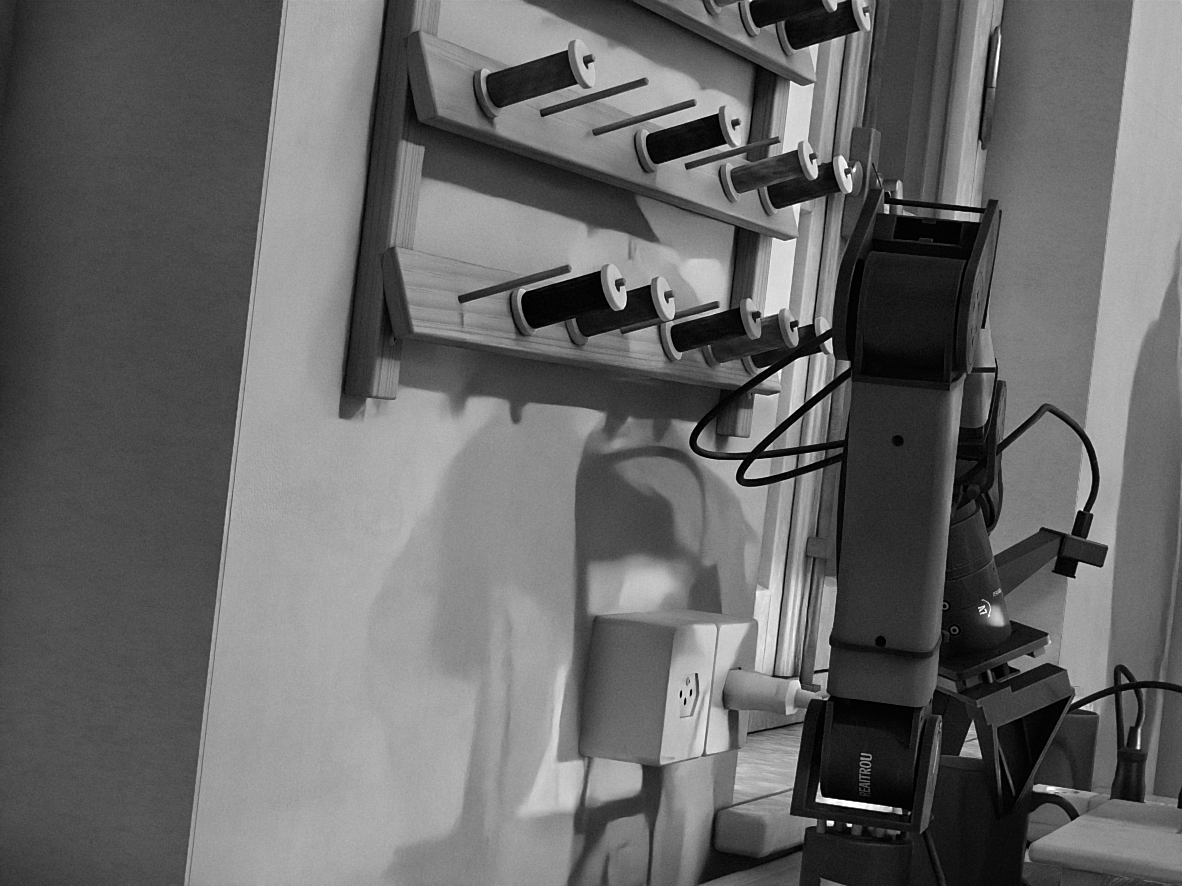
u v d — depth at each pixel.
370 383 1.399
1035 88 3.112
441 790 1.571
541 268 1.623
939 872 1.700
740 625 1.863
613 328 1.589
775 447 2.565
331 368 1.390
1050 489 3.091
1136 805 1.911
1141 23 3.129
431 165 1.472
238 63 1.313
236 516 1.316
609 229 1.714
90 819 1.327
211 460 1.311
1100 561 1.964
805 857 1.698
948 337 1.631
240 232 1.310
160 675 1.317
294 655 1.387
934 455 1.658
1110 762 3.435
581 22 1.638
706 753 1.827
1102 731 3.365
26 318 1.348
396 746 1.509
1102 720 3.358
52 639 1.337
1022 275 3.110
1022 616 3.098
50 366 1.343
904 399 1.651
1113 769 3.458
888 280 1.640
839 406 2.608
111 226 1.334
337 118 1.368
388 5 1.402
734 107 1.902
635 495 1.806
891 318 1.637
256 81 1.309
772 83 1.930
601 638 1.757
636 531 1.815
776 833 2.032
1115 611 3.360
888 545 1.681
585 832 1.788
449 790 1.581
